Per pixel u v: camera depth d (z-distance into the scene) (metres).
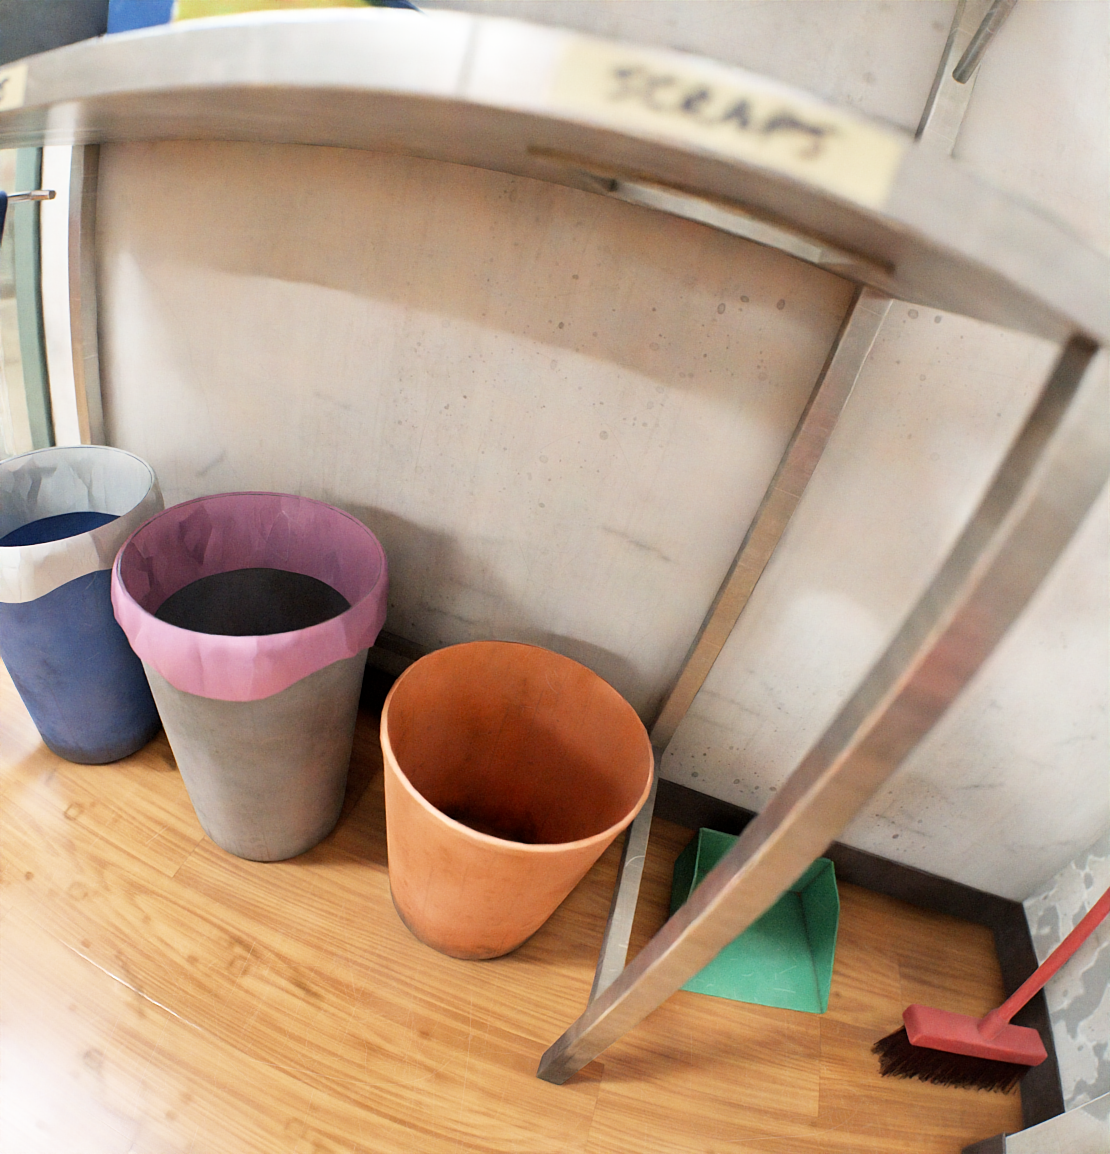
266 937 0.697
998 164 0.397
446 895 0.617
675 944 0.397
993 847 0.857
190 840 0.764
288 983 0.661
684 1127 0.626
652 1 0.402
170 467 0.873
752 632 0.771
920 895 0.952
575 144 0.217
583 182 0.355
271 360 0.729
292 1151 0.517
